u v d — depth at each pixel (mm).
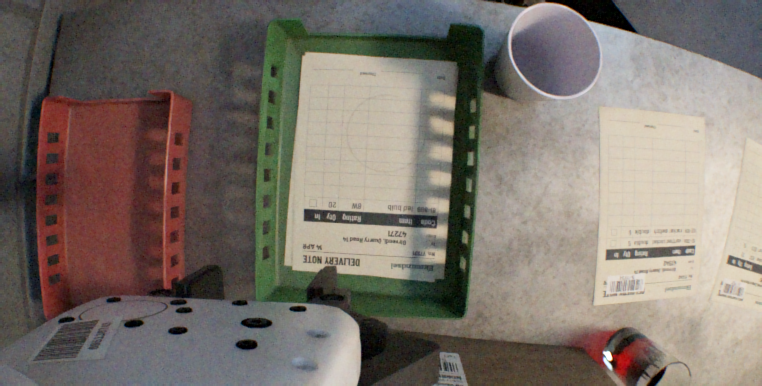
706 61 413
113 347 83
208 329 102
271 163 412
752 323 455
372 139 424
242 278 449
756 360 463
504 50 335
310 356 96
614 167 431
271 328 109
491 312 451
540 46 398
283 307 131
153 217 437
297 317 120
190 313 114
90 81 420
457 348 420
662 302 450
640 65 416
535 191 435
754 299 450
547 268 445
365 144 425
